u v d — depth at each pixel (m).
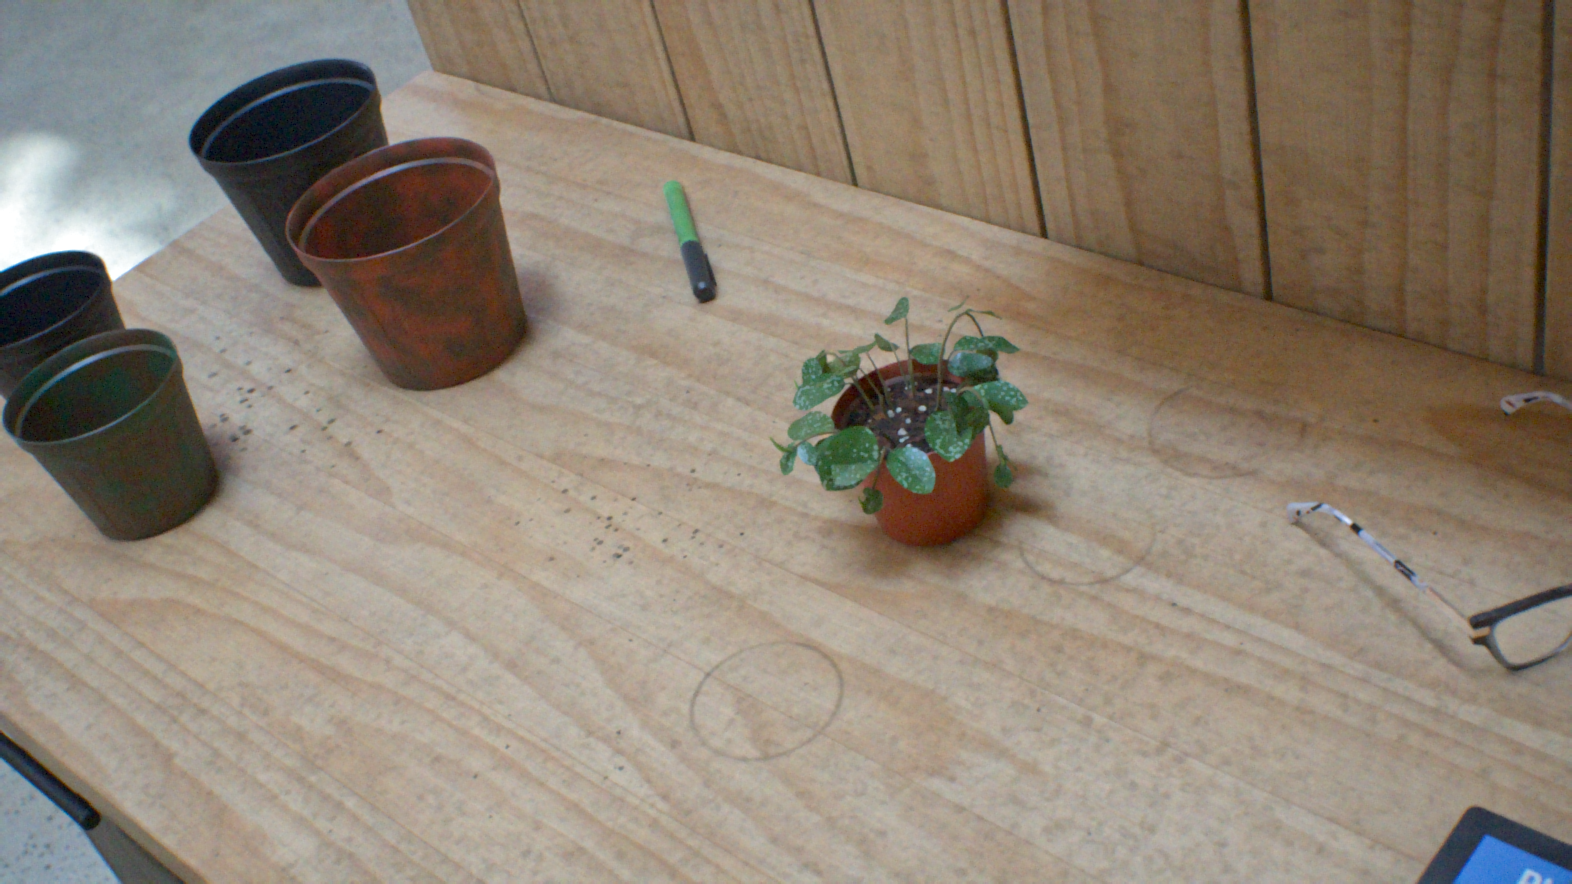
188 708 0.959
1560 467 0.865
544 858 0.828
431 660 0.944
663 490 1.005
